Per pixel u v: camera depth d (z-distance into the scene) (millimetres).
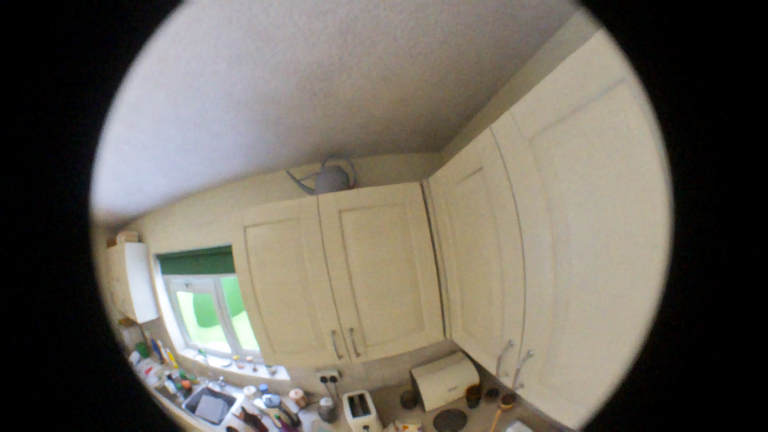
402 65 413
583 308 132
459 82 490
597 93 68
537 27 159
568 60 84
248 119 469
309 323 577
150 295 507
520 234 297
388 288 645
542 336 208
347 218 663
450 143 988
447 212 612
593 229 132
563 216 192
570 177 167
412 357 896
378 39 309
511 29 212
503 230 347
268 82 356
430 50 353
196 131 375
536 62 285
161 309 567
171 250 711
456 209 541
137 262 443
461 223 523
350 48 327
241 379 655
